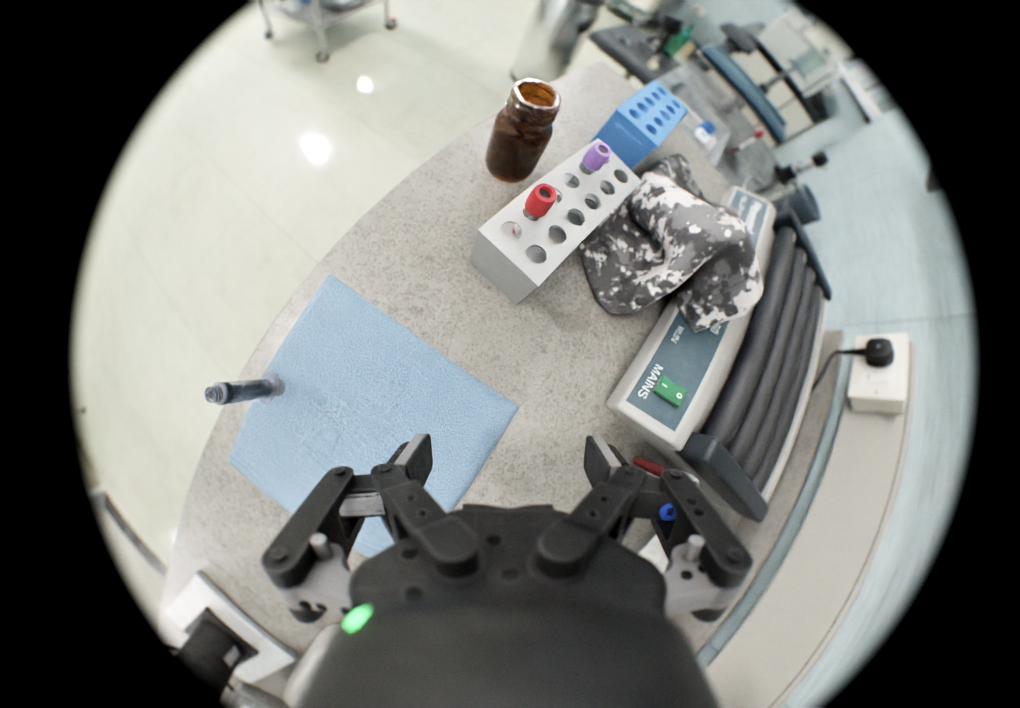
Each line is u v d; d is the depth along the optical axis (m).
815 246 0.500
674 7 1.257
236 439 0.169
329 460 0.195
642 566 0.062
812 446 0.303
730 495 0.221
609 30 0.738
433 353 0.219
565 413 0.251
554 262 0.184
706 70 0.642
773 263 0.263
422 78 0.988
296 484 0.185
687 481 0.099
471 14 1.038
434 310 0.221
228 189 0.750
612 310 0.250
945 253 0.151
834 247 0.438
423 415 0.217
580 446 0.256
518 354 0.240
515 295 0.221
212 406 0.767
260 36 0.634
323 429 0.194
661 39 0.705
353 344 0.202
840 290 0.386
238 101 0.690
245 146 0.752
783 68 0.581
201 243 0.726
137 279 0.590
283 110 0.793
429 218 0.218
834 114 0.573
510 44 1.114
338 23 0.800
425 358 0.218
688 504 0.085
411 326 0.216
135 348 0.603
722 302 0.220
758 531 0.301
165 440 0.666
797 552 0.214
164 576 0.555
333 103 0.872
